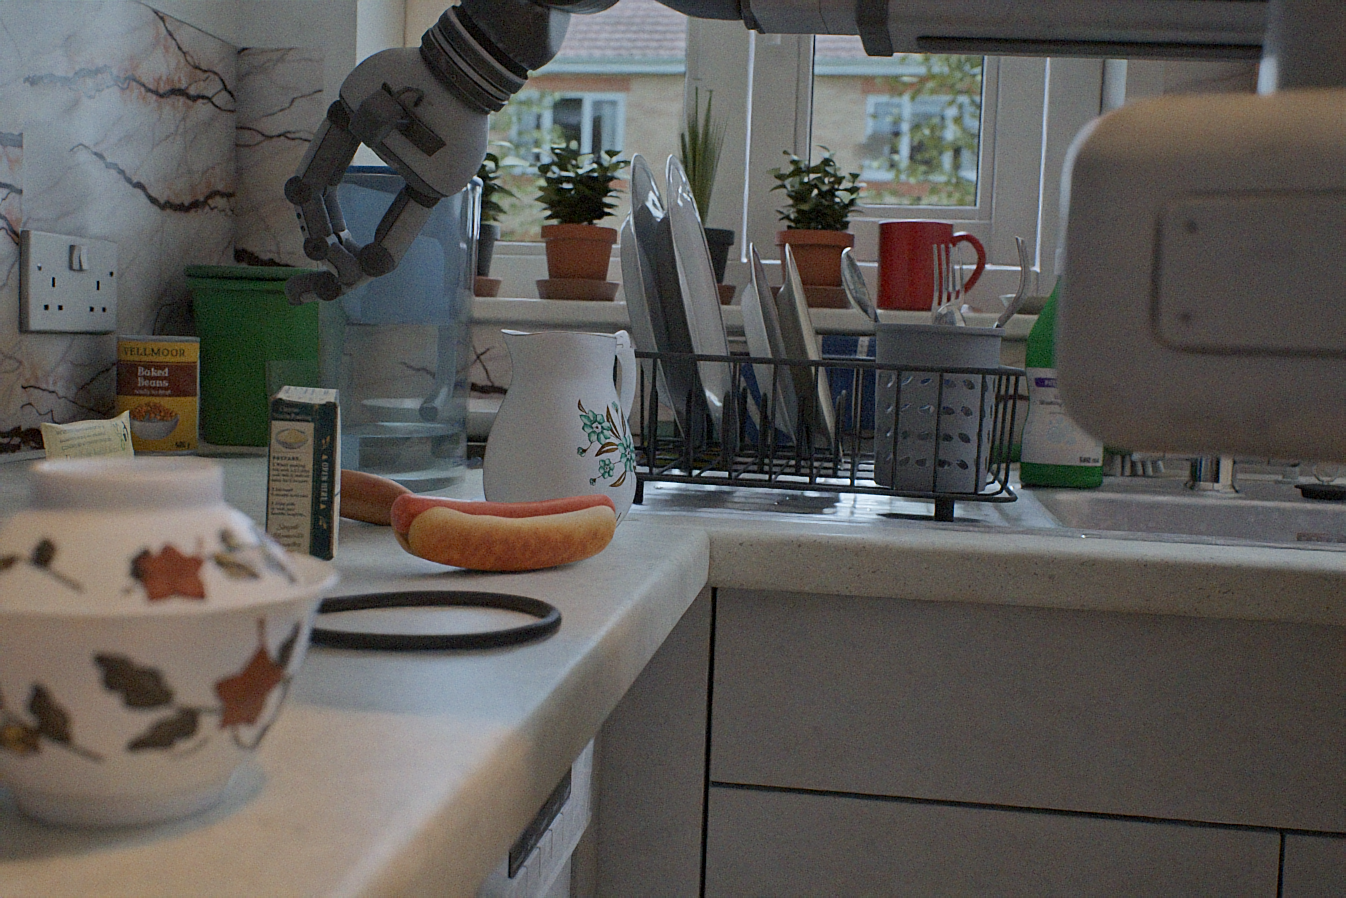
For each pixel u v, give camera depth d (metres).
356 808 0.388
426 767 0.427
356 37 1.641
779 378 1.334
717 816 1.030
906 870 1.011
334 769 0.422
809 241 1.570
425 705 0.497
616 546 0.884
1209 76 1.501
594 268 1.627
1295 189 0.341
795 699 1.016
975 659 0.994
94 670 0.342
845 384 1.537
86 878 0.333
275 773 0.416
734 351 1.458
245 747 0.377
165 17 1.496
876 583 0.966
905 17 0.745
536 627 0.605
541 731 0.497
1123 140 0.359
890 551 0.963
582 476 0.866
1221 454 0.363
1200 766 0.976
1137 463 1.486
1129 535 1.001
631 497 0.899
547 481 0.864
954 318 1.095
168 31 1.504
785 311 1.220
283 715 0.478
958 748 1.000
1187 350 0.353
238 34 1.662
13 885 0.328
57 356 1.329
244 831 0.368
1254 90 1.426
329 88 1.649
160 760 0.357
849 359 1.439
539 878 0.812
